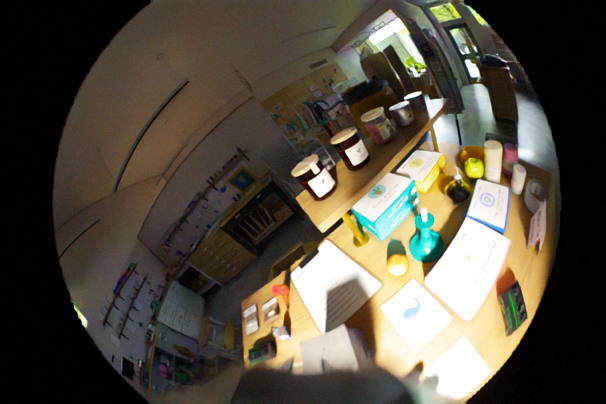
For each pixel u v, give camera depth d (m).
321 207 0.341
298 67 4.367
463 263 0.188
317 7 1.398
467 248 0.199
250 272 2.188
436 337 0.148
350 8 1.590
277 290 0.468
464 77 1.796
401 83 2.090
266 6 0.968
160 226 2.196
